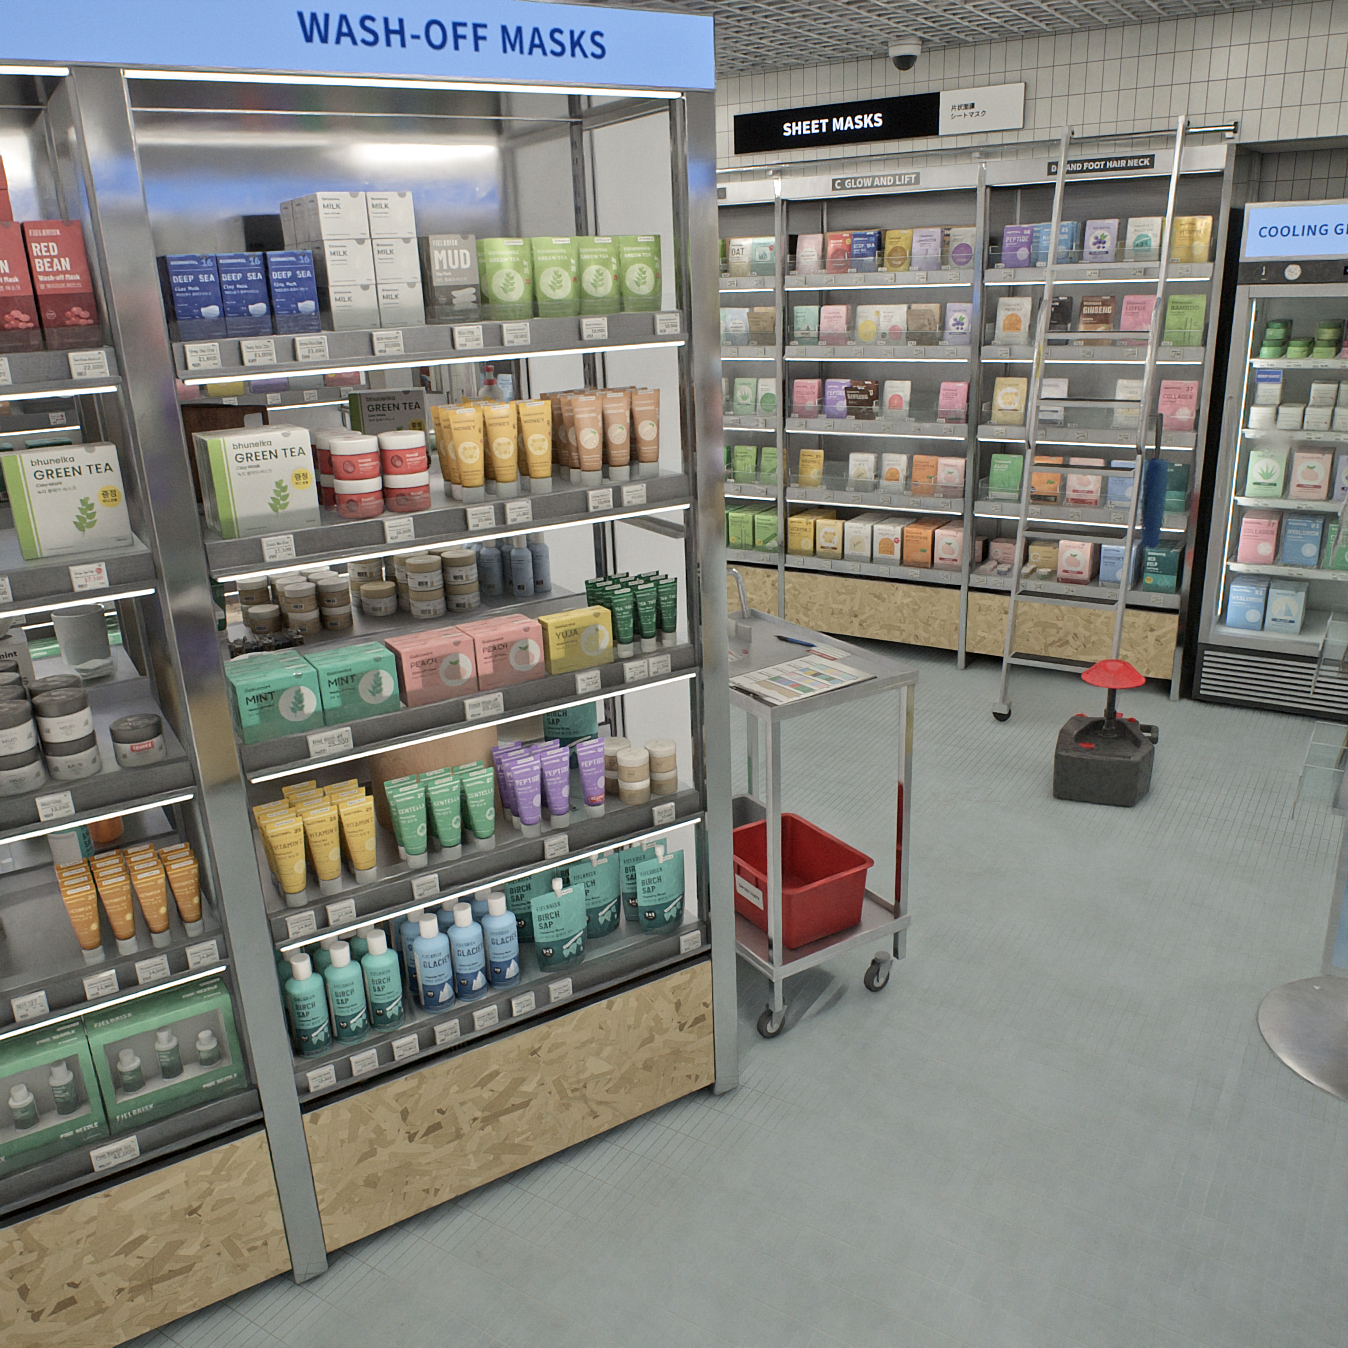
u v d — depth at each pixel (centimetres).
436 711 201.2
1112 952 308.6
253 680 185.2
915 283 484.6
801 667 277.7
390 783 209.4
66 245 155.8
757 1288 211.4
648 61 189.0
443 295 185.5
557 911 229.8
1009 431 483.5
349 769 254.1
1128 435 457.9
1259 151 447.3
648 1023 243.5
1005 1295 207.6
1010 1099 256.3
